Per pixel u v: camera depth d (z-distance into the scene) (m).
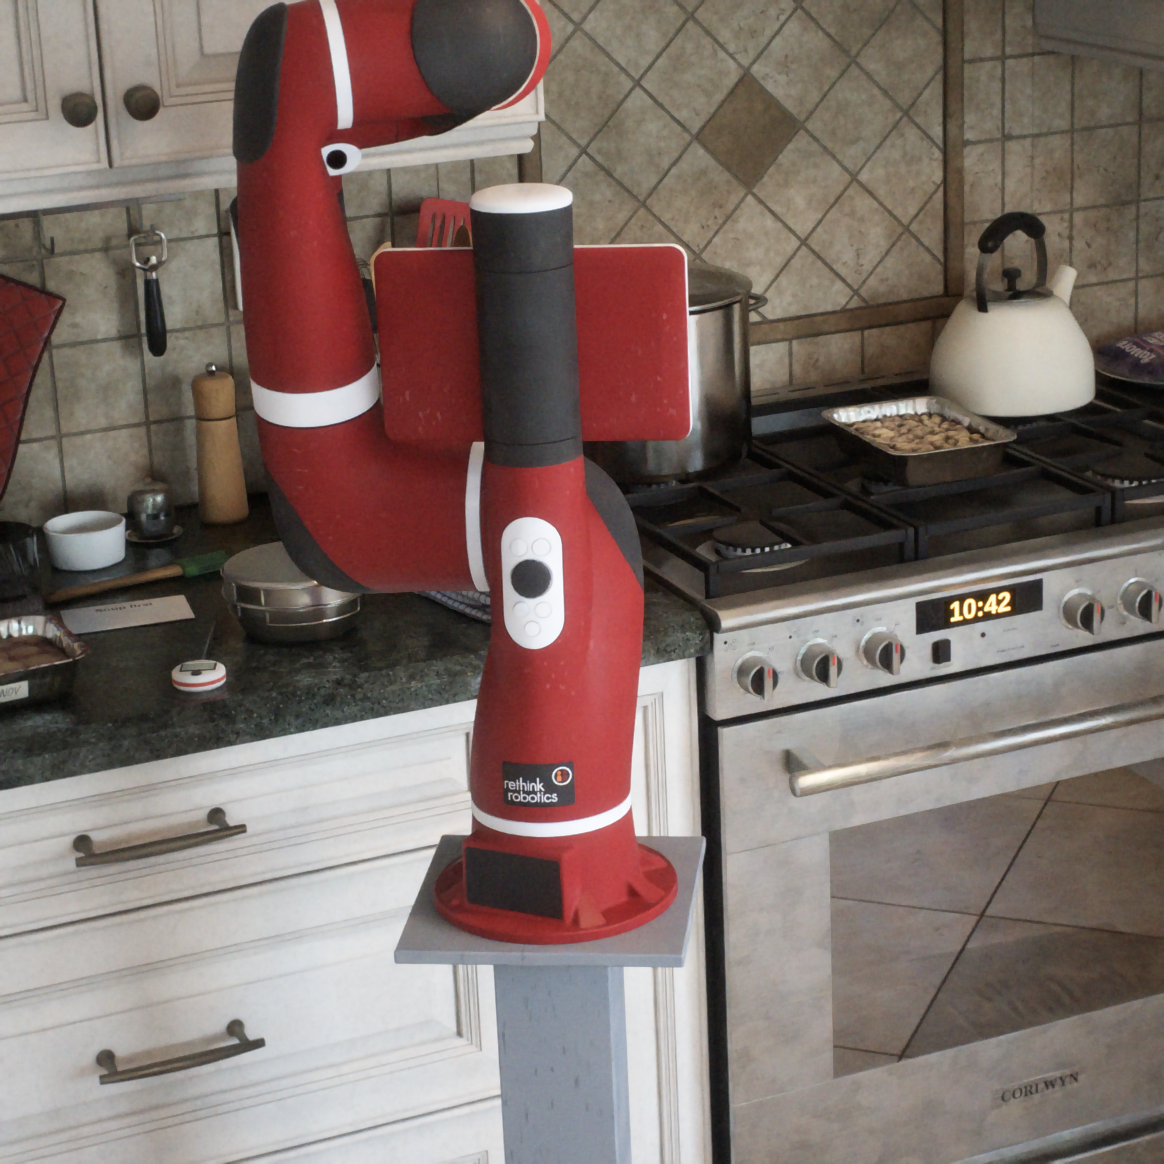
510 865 2.296
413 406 2.274
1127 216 3.565
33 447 3.066
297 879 2.640
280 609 2.650
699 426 3.023
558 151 3.225
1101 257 3.566
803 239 3.387
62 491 3.094
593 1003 2.348
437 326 2.249
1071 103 3.489
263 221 2.200
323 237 2.214
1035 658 2.909
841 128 3.365
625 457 3.023
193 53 2.682
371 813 2.662
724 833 2.781
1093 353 3.534
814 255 3.399
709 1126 2.910
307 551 2.339
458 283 2.236
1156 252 3.599
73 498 3.101
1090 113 3.501
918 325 3.482
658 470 3.024
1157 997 3.067
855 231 3.411
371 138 2.577
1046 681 2.890
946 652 2.831
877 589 2.764
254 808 2.603
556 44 3.188
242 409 3.155
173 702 2.550
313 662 2.637
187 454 3.141
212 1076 2.667
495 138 2.848
